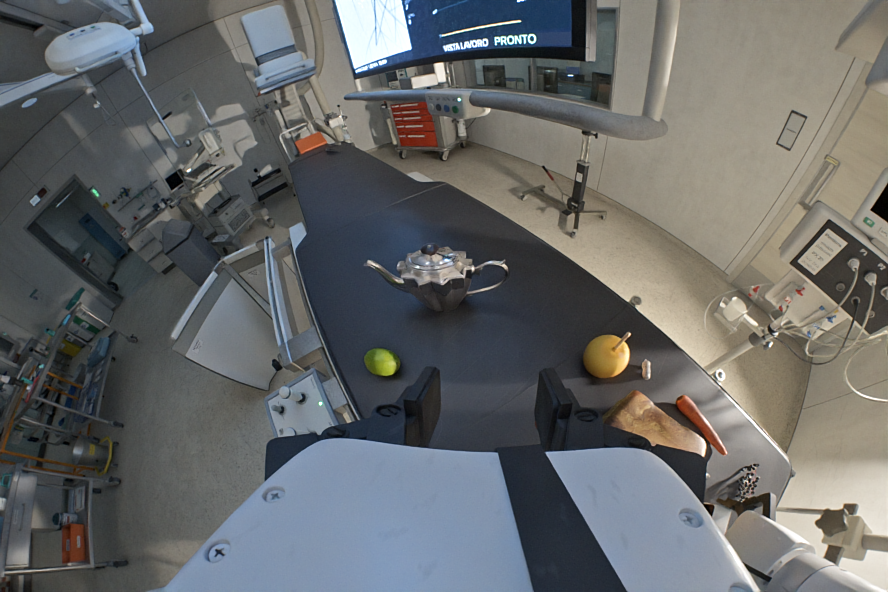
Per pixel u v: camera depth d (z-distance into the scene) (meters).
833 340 0.638
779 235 0.891
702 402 0.335
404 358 0.505
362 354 0.520
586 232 1.940
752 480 0.198
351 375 0.492
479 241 0.699
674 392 0.366
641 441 0.061
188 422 1.182
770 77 0.456
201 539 0.627
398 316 0.573
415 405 0.095
